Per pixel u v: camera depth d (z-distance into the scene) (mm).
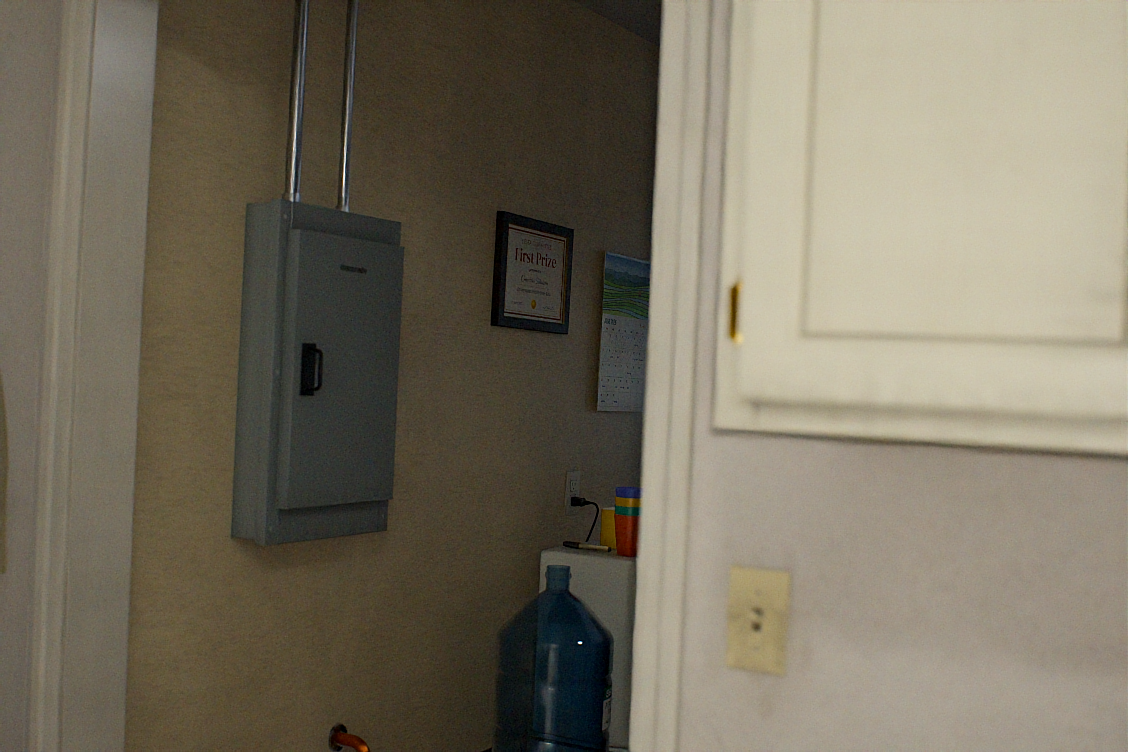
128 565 2134
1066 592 1337
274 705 2584
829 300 1135
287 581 2605
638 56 3819
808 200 1148
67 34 2042
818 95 1144
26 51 2031
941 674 1395
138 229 2126
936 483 1403
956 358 1075
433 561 3033
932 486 1405
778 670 1476
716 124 1534
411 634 2969
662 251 1551
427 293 2973
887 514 1427
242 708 2506
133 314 2124
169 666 2341
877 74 1119
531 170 3336
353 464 2584
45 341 2047
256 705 2539
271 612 2568
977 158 1078
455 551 3109
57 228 2040
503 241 3196
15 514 2049
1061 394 1035
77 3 2040
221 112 2400
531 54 3314
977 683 1377
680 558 1527
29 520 2072
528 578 3400
